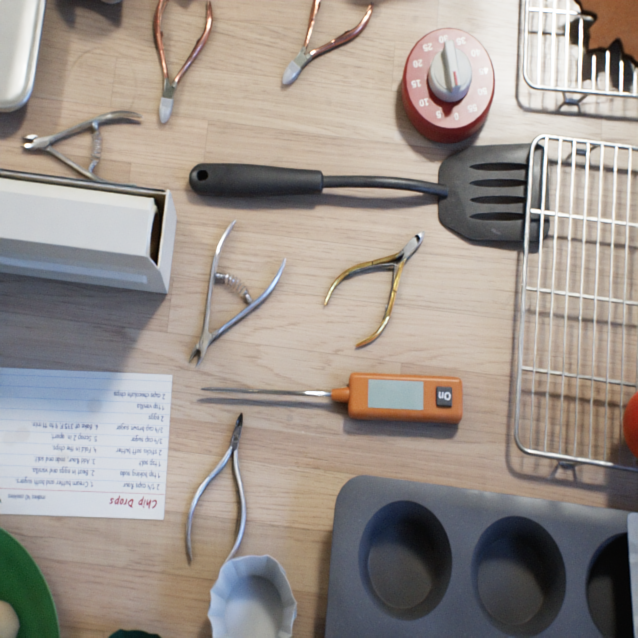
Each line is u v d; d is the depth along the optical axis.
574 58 1.037
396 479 0.909
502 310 0.979
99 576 0.923
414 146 1.016
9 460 0.945
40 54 1.036
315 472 0.944
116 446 0.948
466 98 0.999
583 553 0.896
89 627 0.914
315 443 0.950
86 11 1.047
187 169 1.010
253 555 0.928
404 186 0.989
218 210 1.001
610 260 0.970
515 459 0.948
